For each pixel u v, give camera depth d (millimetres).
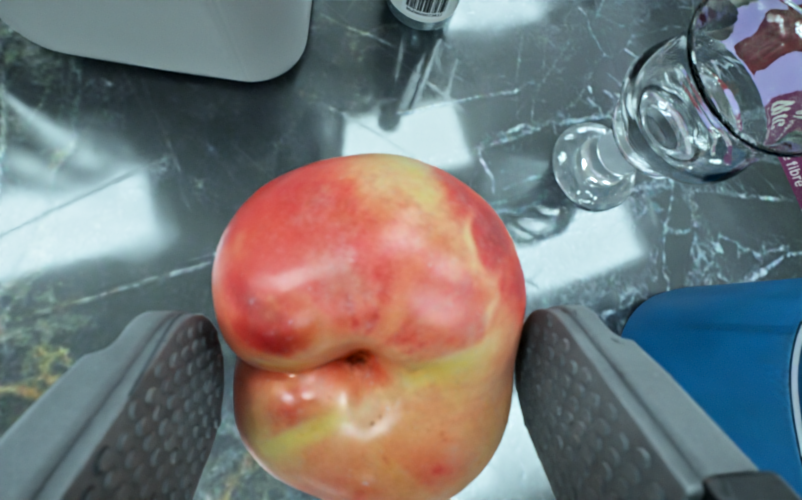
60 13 160
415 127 228
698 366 174
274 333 68
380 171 79
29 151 186
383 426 77
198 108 205
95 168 190
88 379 59
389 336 70
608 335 77
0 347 170
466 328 72
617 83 263
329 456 78
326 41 227
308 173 83
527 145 241
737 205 265
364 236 70
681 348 186
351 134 219
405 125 227
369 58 230
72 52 190
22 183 183
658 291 241
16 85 190
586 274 233
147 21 161
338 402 81
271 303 68
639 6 280
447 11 227
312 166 88
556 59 257
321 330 68
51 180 186
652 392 63
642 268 241
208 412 87
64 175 187
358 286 68
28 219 181
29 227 180
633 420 60
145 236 189
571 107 252
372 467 76
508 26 254
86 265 182
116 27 166
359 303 68
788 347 143
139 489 60
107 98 197
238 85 212
